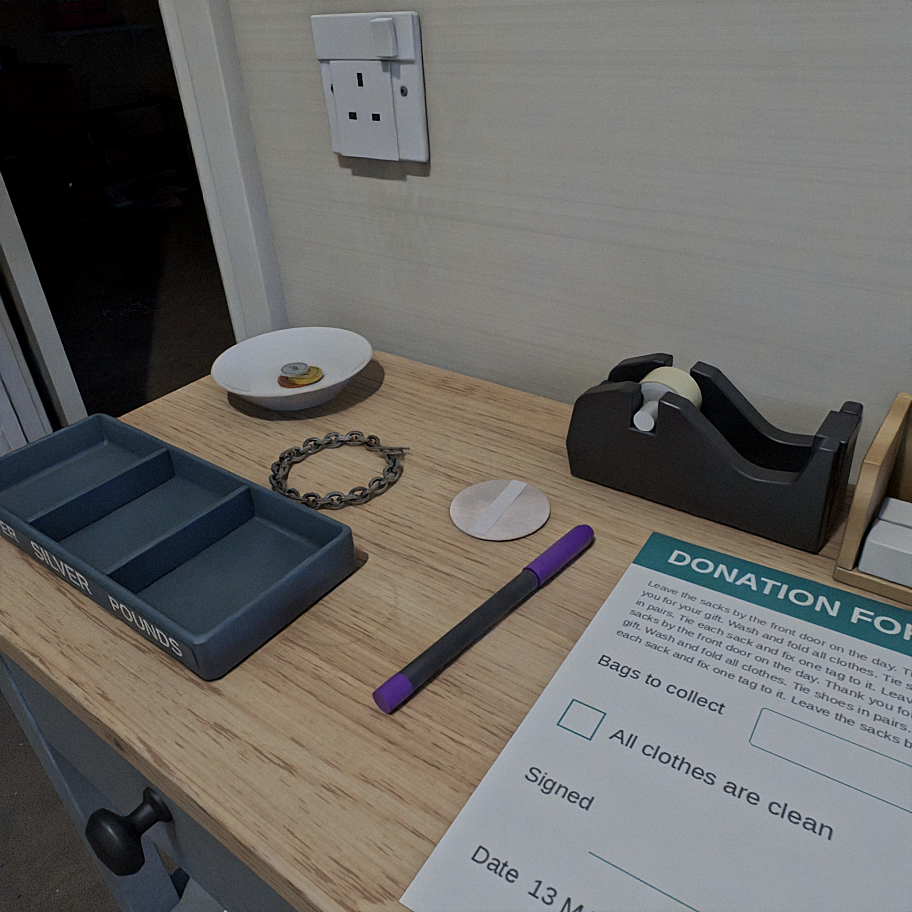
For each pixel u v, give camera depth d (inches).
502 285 20.27
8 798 46.98
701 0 14.38
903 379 15.26
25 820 45.64
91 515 16.08
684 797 10.22
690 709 11.41
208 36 21.65
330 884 9.54
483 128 18.47
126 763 14.86
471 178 19.33
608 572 14.11
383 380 21.42
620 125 16.40
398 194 21.02
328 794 10.60
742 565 14.03
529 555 14.66
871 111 13.55
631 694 11.71
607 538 14.95
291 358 22.12
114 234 157.51
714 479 14.65
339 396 20.76
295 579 13.22
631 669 12.12
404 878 9.55
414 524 15.70
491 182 19.02
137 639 13.38
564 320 19.57
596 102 16.49
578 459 16.45
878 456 12.31
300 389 20.55
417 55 18.40
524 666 12.33
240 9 21.46
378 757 11.05
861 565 13.17
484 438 18.43
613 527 15.23
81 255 145.99
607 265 18.11
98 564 14.96
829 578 13.63
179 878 25.90
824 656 12.11
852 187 14.27
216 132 23.30
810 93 13.99
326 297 24.84
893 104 13.31
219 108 22.73
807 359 16.24
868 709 11.22
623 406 15.13
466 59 17.91
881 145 13.69
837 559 13.36
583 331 19.37
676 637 12.64
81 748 16.96
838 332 15.61
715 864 9.44
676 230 16.70
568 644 12.67
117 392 94.37
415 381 21.25
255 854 10.05
